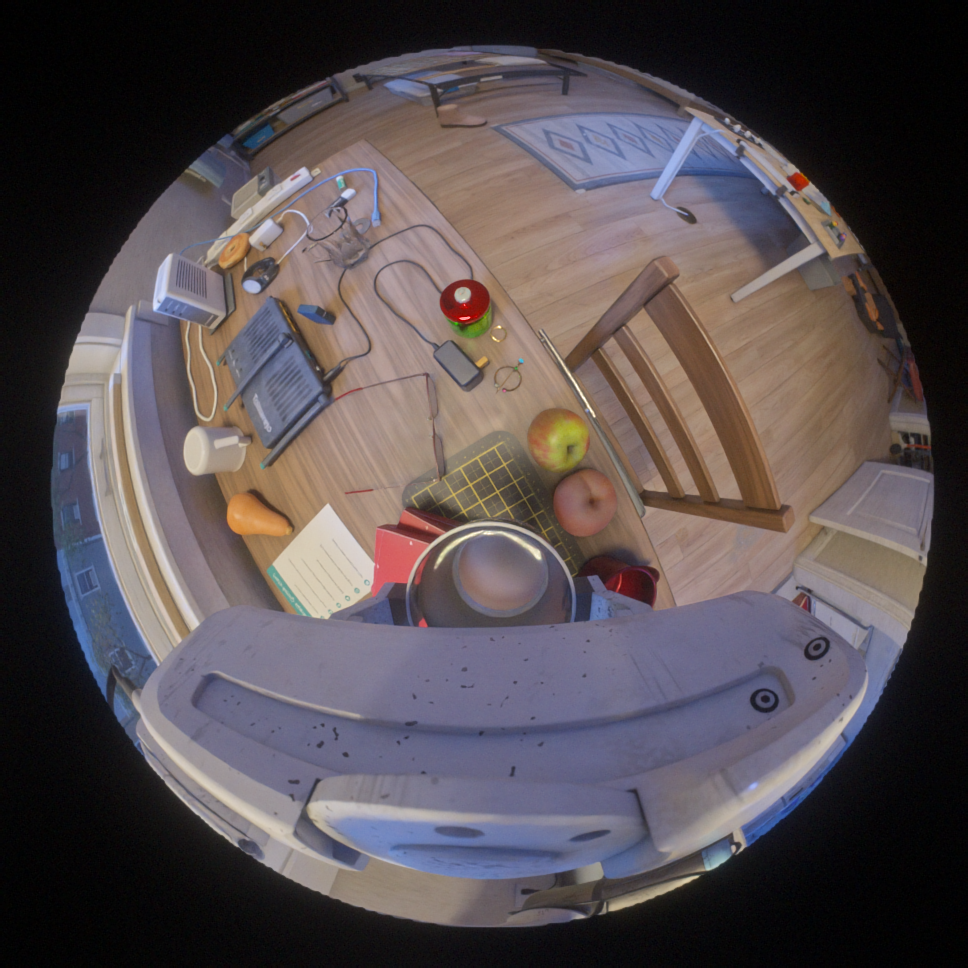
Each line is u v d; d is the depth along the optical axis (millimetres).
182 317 310
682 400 1109
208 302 344
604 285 1071
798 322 1001
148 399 319
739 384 1082
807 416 1065
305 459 437
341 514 444
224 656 59
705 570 1182
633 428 1134
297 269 401
